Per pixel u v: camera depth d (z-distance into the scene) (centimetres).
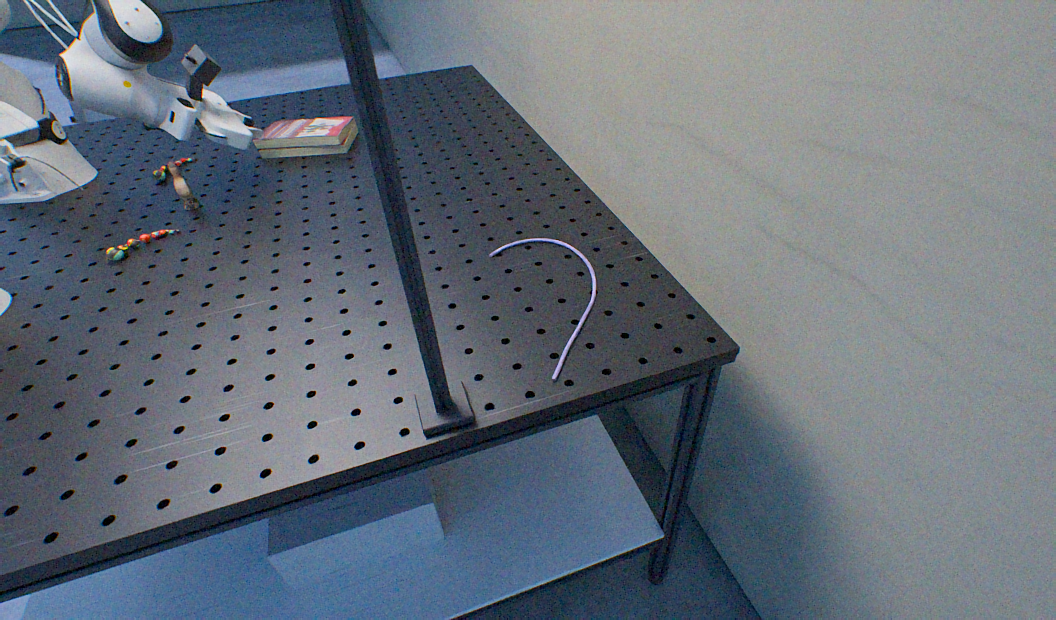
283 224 99.5
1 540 53.5
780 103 68.8
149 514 54.8
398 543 97.9
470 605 92.6
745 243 82.9
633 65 100.0
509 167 113.3
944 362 56.8
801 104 65.6
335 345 73.2
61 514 55.4
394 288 82.5
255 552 101.8
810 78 63.4
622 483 109.4
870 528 73.5
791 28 64.0
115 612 94.7
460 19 212.7
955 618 64.2
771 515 95.9
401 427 61.9
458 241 91.9
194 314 80.0
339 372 69.2
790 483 88.0
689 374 69.0
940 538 63.1
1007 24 43.9
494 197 103.4
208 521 55.9
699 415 79.6
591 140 126.5
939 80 49.9
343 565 96.3
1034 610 54.7
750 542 105.4
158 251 95.1
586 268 84.1
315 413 64.1
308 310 79.4
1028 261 46.9
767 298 81.4
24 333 78.5
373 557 98.0
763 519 98.7
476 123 133.6
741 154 78.4
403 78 165.8
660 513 100.2
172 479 57.9
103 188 115.4
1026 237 46.6
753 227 80.2
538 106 154.5
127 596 96.7
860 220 62.0
